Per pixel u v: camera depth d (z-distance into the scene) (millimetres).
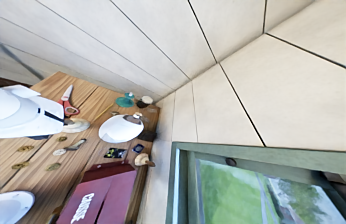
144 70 448
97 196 220
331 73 147
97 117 358
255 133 187
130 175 289
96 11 242
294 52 198
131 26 272
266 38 265
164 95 699
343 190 116
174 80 517
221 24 261
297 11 231
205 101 344
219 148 219
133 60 392
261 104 202
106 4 229
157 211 288
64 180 252
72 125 269
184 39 304
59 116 169
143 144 471
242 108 229
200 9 232
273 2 218
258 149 166
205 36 293
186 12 239
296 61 189
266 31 275
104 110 388
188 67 421
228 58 353
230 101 264
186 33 286
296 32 213
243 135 202
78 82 358
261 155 160
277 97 186
